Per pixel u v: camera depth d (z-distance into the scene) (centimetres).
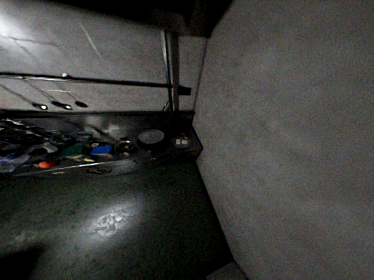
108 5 36.5
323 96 22.6
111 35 51.9
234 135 55.9
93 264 85.8
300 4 23.1
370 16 16.2
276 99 31.9
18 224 96.2
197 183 150.6
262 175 43.1
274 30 28.8
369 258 21.0
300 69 25.3
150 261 91.2
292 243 36.4
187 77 81.5
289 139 30.7
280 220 39.2
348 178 21.6
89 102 82.0
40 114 77.4
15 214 100.7
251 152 46.4
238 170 58.9
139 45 57.8
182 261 93.9
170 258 94.2
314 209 28.3
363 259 21.8
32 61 54.0
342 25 18.7
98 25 48.1
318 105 23.6
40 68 57.2
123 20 43.6
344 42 18.9
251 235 59.4
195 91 95.8
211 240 107.1
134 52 60.1
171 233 106.7
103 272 83.6
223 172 78.1
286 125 30.7
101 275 82.4
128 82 74.8
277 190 37.8
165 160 124.1
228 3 42.1
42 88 66.1
